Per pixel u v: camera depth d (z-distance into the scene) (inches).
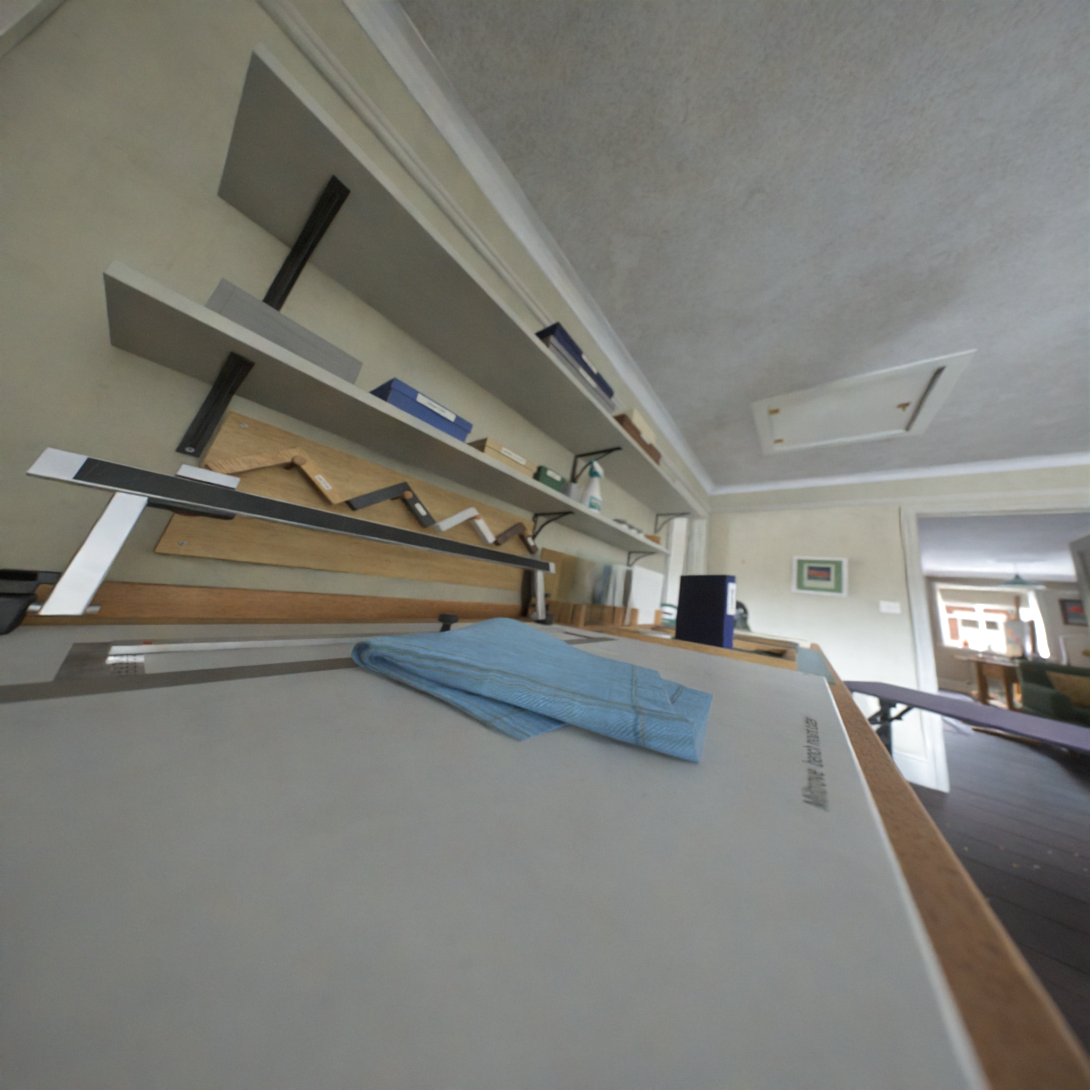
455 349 27.89
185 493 12.00
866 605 81.43
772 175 31.06
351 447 23.34
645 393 65.03
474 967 2.43
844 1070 2.11
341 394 17.10
